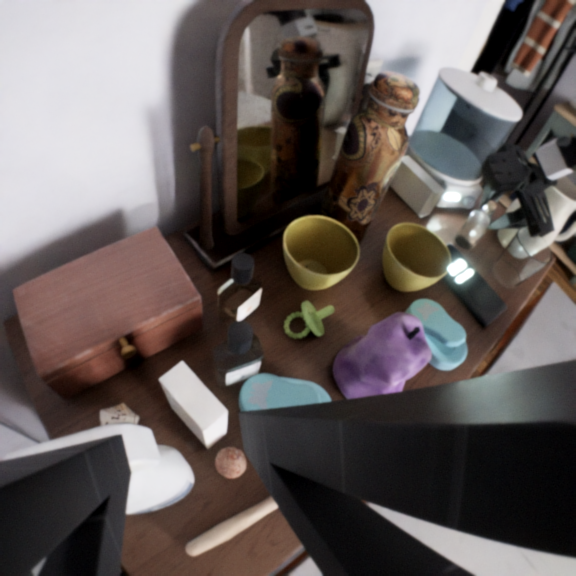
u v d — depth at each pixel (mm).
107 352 354
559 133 1613
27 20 212
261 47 312
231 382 400
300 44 339
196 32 335
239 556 324
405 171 627
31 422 669
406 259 560
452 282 558
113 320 354
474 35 687
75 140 341
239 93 337
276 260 531
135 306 367
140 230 519
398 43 552
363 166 430
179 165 476
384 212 630
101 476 54
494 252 634
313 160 500
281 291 504
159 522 328
